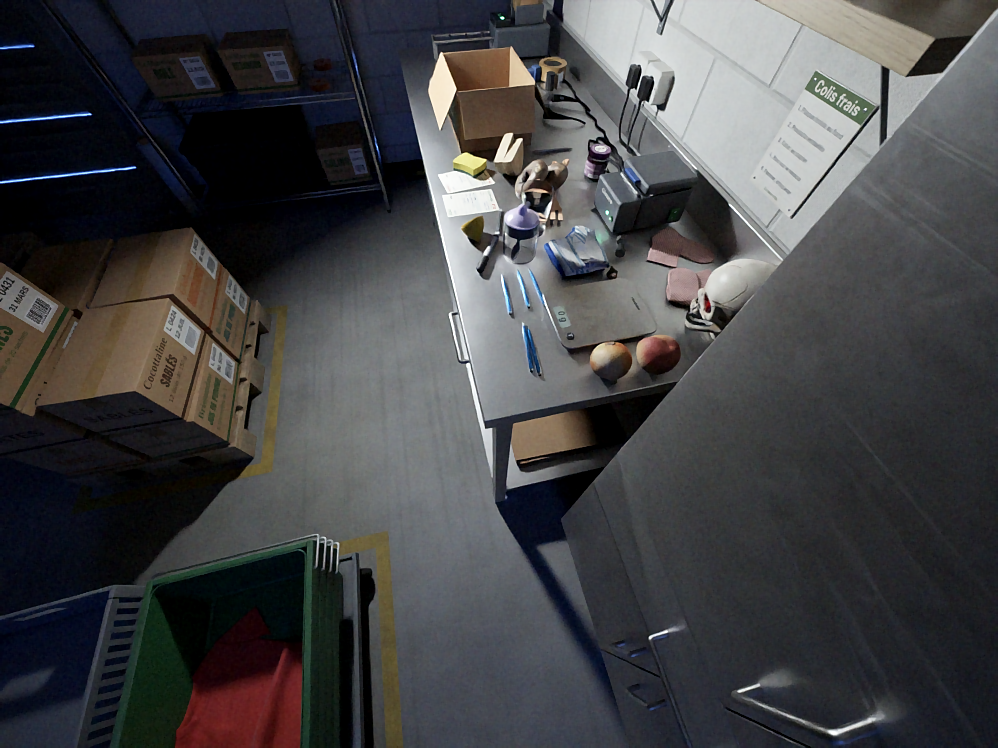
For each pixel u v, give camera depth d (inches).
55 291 50.88
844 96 25.18
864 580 11.29
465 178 44.11
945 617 9.43
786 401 12.77
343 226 94.54
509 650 48.23
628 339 31.38
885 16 14.33
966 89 7.40
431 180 43.94
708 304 28.90
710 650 20.42
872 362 9.96
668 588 23.88
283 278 84.46
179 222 95.11
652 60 41.76
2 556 53.83
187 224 94.69
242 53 68.36
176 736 33.83
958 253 7.95
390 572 52.92
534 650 48.24
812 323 11.36
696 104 38.06
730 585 17.65
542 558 54.00
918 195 8.41
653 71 41.02
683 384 18.27
